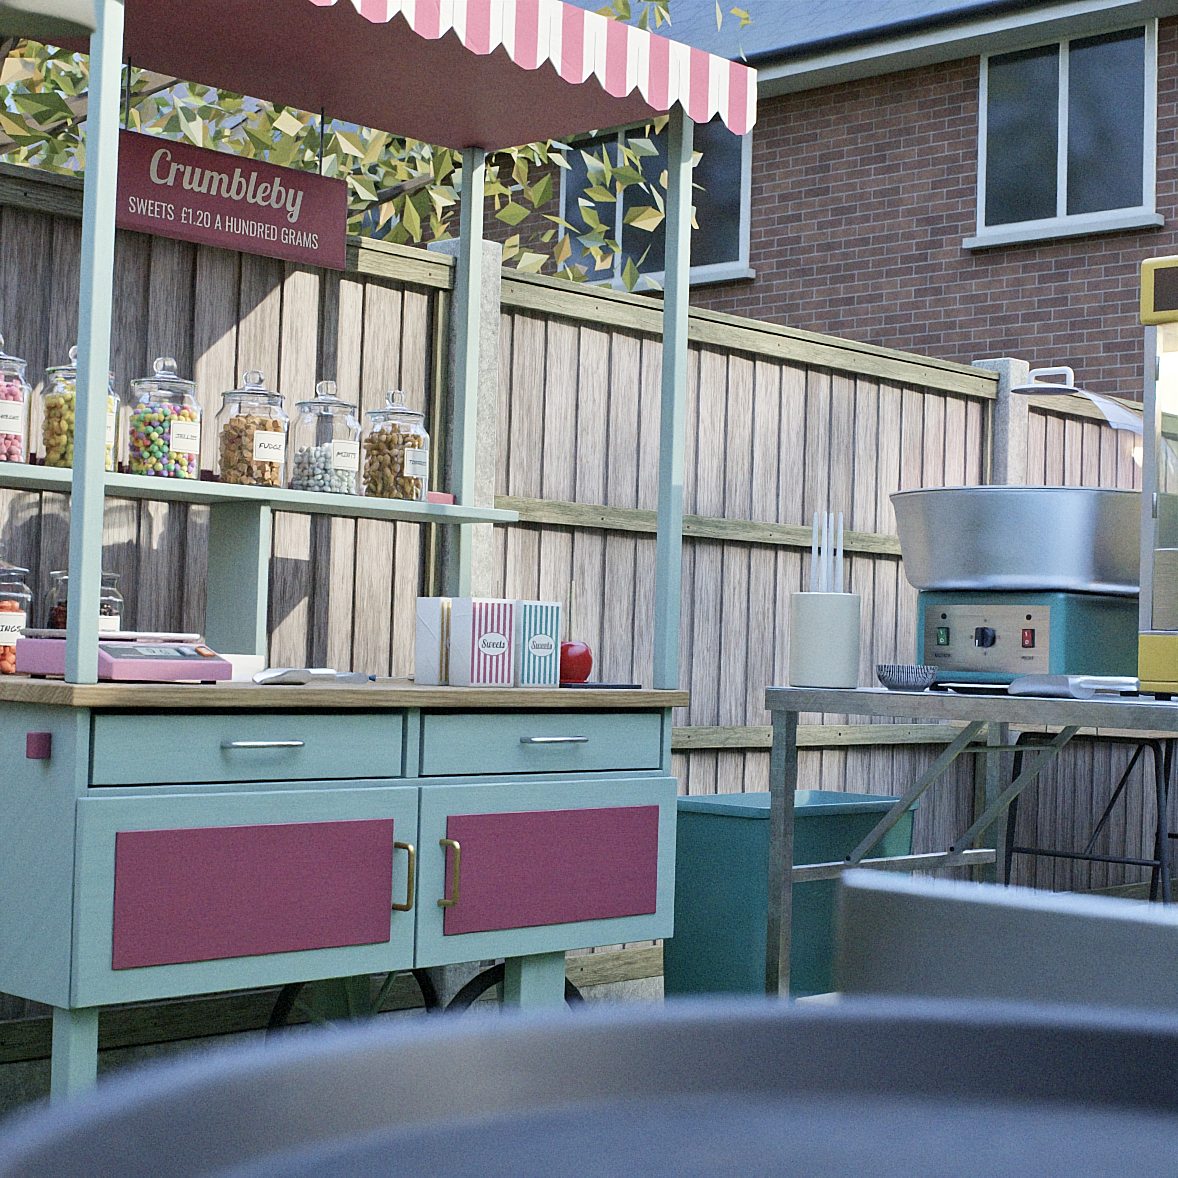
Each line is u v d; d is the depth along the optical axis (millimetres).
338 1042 431
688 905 3829
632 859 3395
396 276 4022
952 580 3500
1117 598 3554
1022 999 582
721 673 4769
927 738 5319
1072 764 5900
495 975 3290
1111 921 564
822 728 5000
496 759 3206
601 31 3243
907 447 5305
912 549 3584
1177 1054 474
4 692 2754
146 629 3641
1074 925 571
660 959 4577
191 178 3411
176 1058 3655
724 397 4787
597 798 3340
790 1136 439
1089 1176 411
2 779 2786
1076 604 3451
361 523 3995
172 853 2744
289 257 3560
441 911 3096
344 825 2956
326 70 3383
